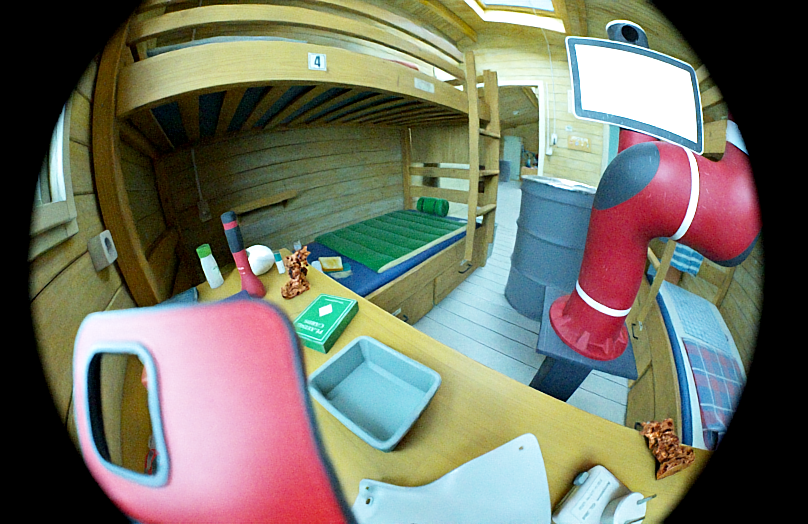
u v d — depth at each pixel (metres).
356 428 0.136
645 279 0.855
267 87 0.498
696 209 0.083
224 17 0.193
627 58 0.101
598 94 0.181
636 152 0.142
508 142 7.837
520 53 1.625
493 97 1.214
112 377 0.116
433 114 1.284
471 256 1.481
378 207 2.063
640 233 0.182
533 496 0.064
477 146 1.135
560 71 1.443
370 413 0.180
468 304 1.495
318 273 0.432
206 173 0.931
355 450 0.149
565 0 0.462
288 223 1.466
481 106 1.196
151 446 0.080
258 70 0.356
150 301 0.319
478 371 0.217
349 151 1.635
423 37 0.669
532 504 0.060
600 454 0.095
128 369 0.161
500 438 0.146
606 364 0.264
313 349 0.256
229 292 0.380
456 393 0.197
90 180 0.122
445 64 0.830
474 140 1.127
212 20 0.176
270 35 0.780
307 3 0.776
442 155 1.828
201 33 0.446
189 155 0.808
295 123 1.118
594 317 0.296
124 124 0.195
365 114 1.263
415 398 0.193
